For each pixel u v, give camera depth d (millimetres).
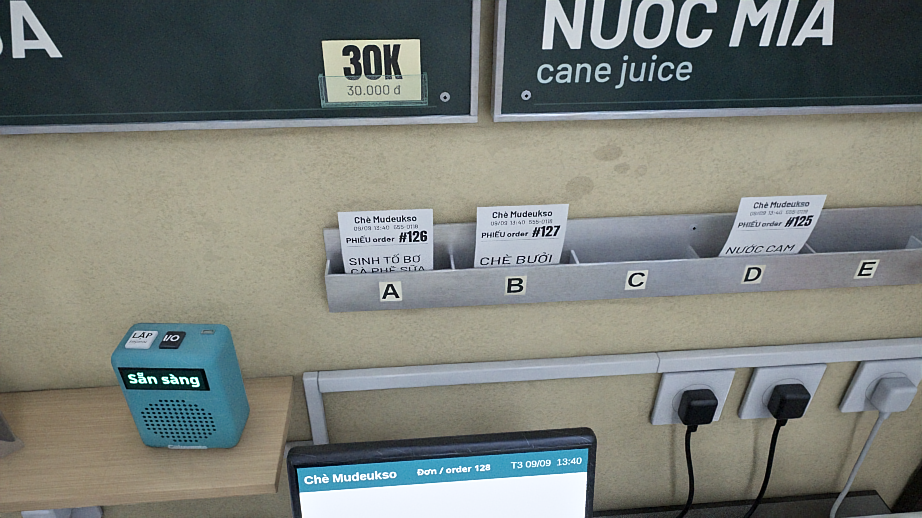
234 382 567
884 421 807
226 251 578
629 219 592
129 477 559
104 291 589
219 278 593
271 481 557
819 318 695
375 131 527
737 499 874
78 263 570
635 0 469
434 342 662
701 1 474
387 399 703
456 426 738
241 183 542
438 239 585
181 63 464
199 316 615
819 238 625
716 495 864
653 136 553
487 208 533
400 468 537
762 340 706
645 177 575
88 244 560
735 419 778
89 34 447
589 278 594
